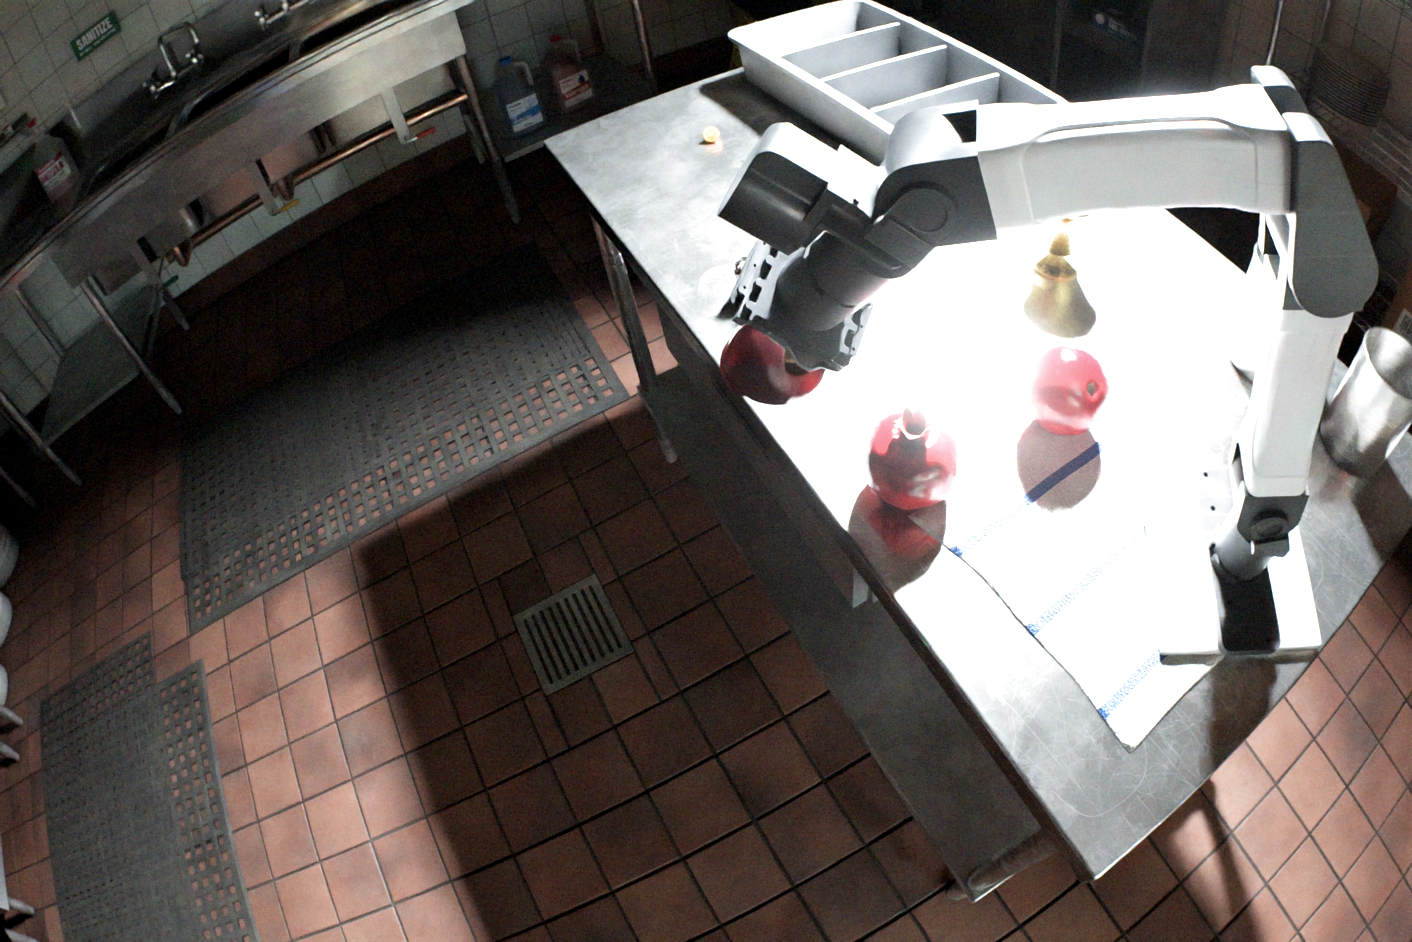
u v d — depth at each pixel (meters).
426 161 2.921
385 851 1.397
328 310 2.544
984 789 1.123
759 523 1.482
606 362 2.155
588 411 2.053
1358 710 1.245
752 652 1.606
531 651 1.661
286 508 1.998
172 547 1.980
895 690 1.250
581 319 2.281
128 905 1.270
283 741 1.568
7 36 1.407
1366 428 0.602
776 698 1.534
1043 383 0.689
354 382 2.270
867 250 0.448
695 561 1.750
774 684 1.553
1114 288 0.857
